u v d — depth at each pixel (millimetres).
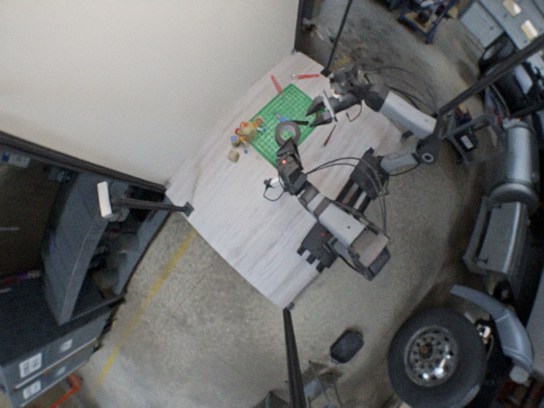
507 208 845
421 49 1903
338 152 818
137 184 580
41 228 650
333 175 805
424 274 1494
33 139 161
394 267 1515
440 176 1627
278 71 878
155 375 1348
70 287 633
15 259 433
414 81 1794
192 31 375
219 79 635
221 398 1331
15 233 423
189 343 1429
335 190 796
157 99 456
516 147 859
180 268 1530
